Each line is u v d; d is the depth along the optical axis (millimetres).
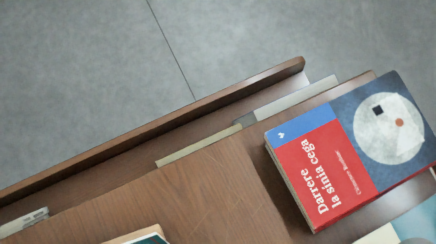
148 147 1011
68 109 1716
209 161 762
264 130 776
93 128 1697
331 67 1762
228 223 736
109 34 1797
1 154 1670
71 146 1679
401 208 741
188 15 1819
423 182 752
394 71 749
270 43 1788
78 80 1747
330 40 1792
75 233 730
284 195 748
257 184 752
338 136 720
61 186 988
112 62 1766
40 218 896
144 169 999
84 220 736
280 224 735
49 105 1720
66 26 1808
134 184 752
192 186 751
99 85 1741
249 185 752
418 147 716
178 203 744
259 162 762
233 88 997
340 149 715
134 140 984
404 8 1834
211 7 1828
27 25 1810
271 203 744
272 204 744
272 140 718
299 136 720
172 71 1756
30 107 1718
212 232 732
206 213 740
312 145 716
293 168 707
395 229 688
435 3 1842
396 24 1814
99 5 1832
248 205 743
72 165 954
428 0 1846
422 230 687
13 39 1794
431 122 1705
